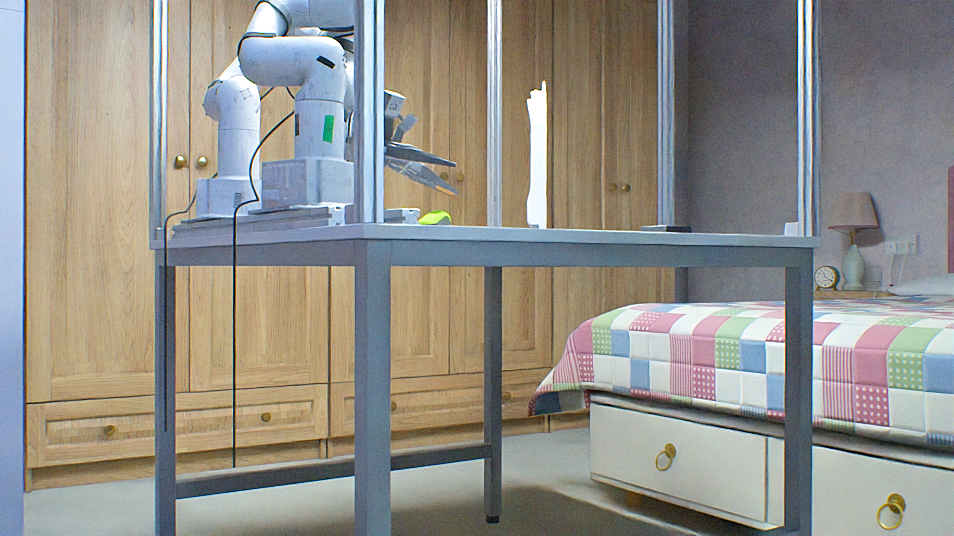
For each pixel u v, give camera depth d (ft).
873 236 13.726
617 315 8.822
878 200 13.656
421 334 11.780
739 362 7.436
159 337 6.747
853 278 13.362
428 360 11.831
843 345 6.620
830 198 14.353
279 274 10.774
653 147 13.885
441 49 11.921
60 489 9.578
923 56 13.052
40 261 9.408
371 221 4.011
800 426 5.628
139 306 9.935
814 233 5.642
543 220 7.197
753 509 7.377
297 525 8.298
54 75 9.495
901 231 13.344
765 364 7.212
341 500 9.195
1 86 6.939
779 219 15.175
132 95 9.889
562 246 4.604
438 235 4.171
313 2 5.390
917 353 6.133
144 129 9.957
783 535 5.543
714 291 16.362
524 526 8.287
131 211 9.888
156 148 6.783
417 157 5.347
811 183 5.628
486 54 12.293
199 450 10.278
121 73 9.828
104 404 9.743
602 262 4.748
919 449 6.237
